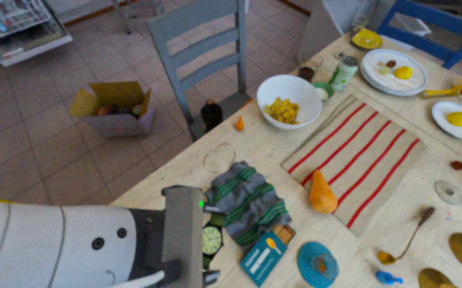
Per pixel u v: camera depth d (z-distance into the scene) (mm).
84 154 1422
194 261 139
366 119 660
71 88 1752
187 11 651
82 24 2260
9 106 1650
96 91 1408
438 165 579
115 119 1296
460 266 453
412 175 564
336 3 1521
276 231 480
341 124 649
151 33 613
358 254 465
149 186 549
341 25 1680
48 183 1314
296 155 592
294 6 2406
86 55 1981
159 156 1412
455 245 469
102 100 1482
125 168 1366
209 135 633
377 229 492
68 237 121
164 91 1731
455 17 842
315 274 442
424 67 794
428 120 661
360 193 535
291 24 2250
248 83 1778
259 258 444
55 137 1495
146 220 174
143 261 155
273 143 618
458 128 636
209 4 682
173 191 158
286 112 635
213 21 2285
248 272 430
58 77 1823
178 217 148
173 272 125
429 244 475
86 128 1535
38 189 1294
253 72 1850
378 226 496
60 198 1263
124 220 157
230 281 440
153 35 616
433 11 877
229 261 459
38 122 1566
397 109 685
